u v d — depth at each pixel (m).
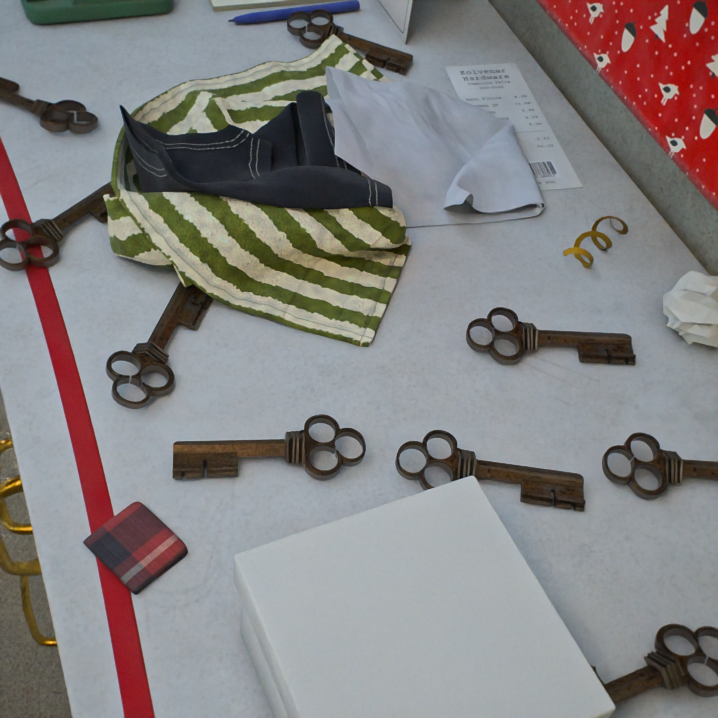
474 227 0.888
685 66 0.688
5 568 0.838
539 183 0.935
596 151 0.975
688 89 0.690
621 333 0.814
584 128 0.996
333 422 0.717
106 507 0.672
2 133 0.897
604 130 1.013
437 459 0.708
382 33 1.063
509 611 0.560
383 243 0.812
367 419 0.741
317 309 0.799
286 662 0.527
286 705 0.534
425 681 0.529
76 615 0.623
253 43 1.026
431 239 0.872
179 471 0.687
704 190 0.695
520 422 0.755
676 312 0.805
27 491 0.674
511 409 0.762
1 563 0.831
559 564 0.682
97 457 0.695
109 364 0.726
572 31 0.797
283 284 0.807
